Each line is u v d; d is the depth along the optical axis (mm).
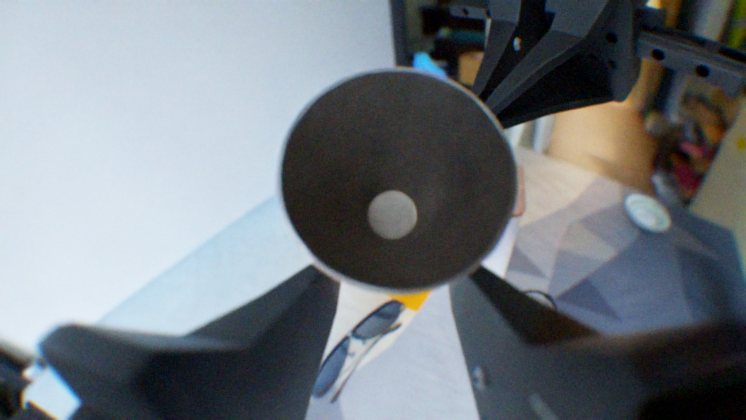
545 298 345
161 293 421
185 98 396
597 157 1911
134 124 348
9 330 249
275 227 524
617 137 2143
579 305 325
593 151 1984
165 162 408
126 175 364
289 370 62
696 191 1093
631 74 96
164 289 428
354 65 633
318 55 552
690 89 1678
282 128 561
